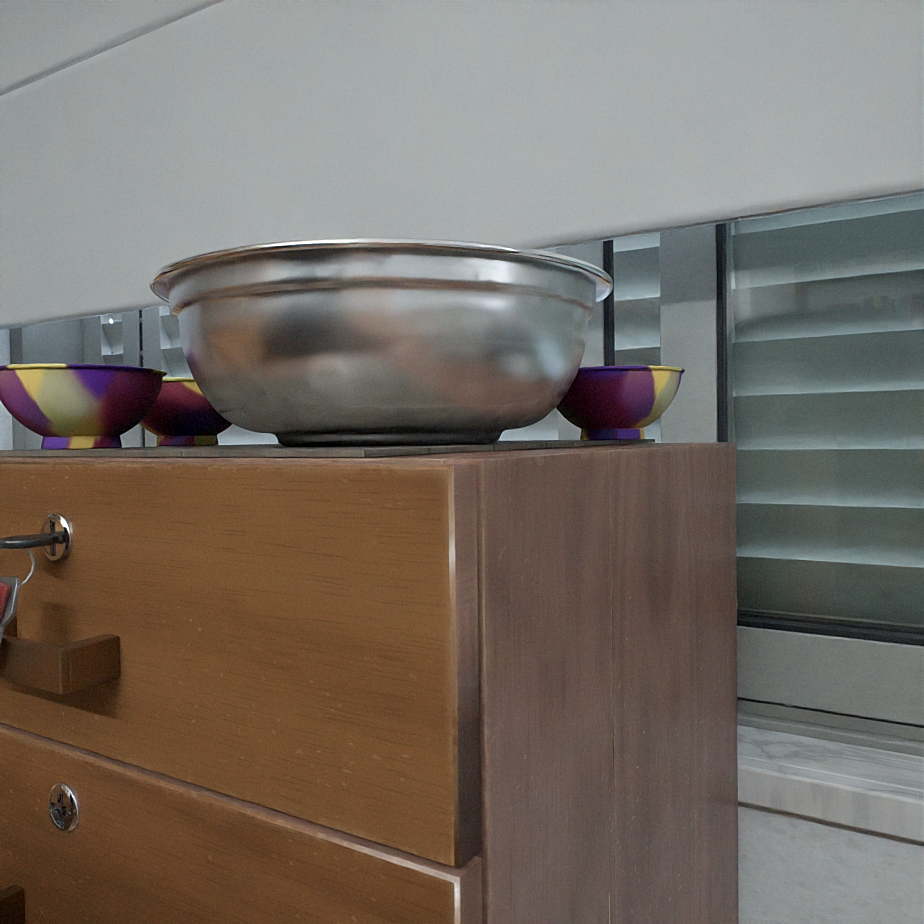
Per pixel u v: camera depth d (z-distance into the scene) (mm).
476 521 288
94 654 360
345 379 386
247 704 329
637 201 694
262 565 322
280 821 322
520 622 316
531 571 324
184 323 433
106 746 379
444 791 279
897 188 591
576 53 719
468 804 283
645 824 449
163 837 359
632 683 430
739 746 709
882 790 618
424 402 398
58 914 405
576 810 364
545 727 336
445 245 363
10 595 368
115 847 378
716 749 590
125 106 1052
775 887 677
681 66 671
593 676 382
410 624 284
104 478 374
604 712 394
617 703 410
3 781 428
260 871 328
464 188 785
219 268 391
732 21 648
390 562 288
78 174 1110
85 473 382
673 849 495
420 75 808
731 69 650
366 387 389
